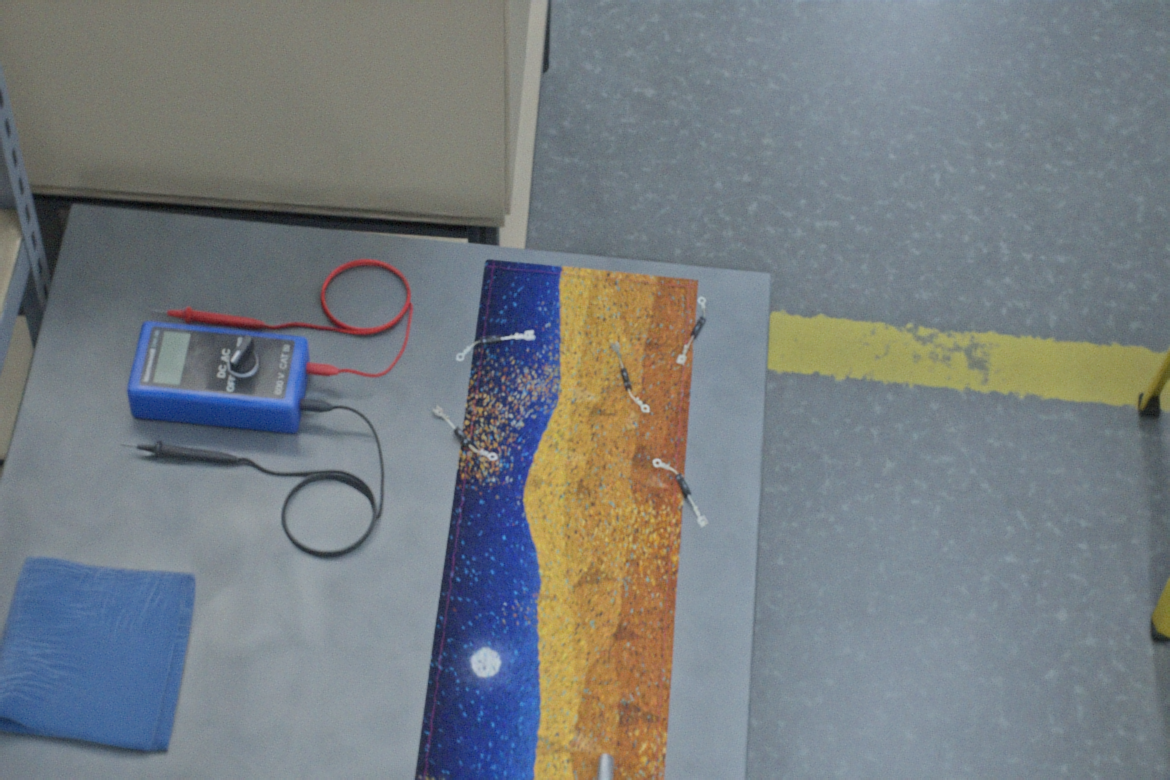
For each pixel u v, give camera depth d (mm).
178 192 2597
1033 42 3856
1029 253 3613
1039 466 3398
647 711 2135
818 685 3193
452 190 2565
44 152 2563
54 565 2192
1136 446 3422
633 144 3713
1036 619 3258
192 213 2647
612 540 2233
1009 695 3192
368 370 2336
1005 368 3493
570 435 2298
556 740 2116
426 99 2462
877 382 3472
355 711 2128
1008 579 3292
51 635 2154
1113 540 3332
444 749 2108
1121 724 3172
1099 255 3615
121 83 2475
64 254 2405
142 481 2257
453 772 2096
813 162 3702
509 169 2543
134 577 2192
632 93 3772
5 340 2318
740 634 2183
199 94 2480
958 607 3266
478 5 2357
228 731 2114
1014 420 3441
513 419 2307
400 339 2358
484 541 2229
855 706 3177
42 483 2253
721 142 3720
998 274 3589
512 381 2332
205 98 2483
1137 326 3542
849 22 3870
